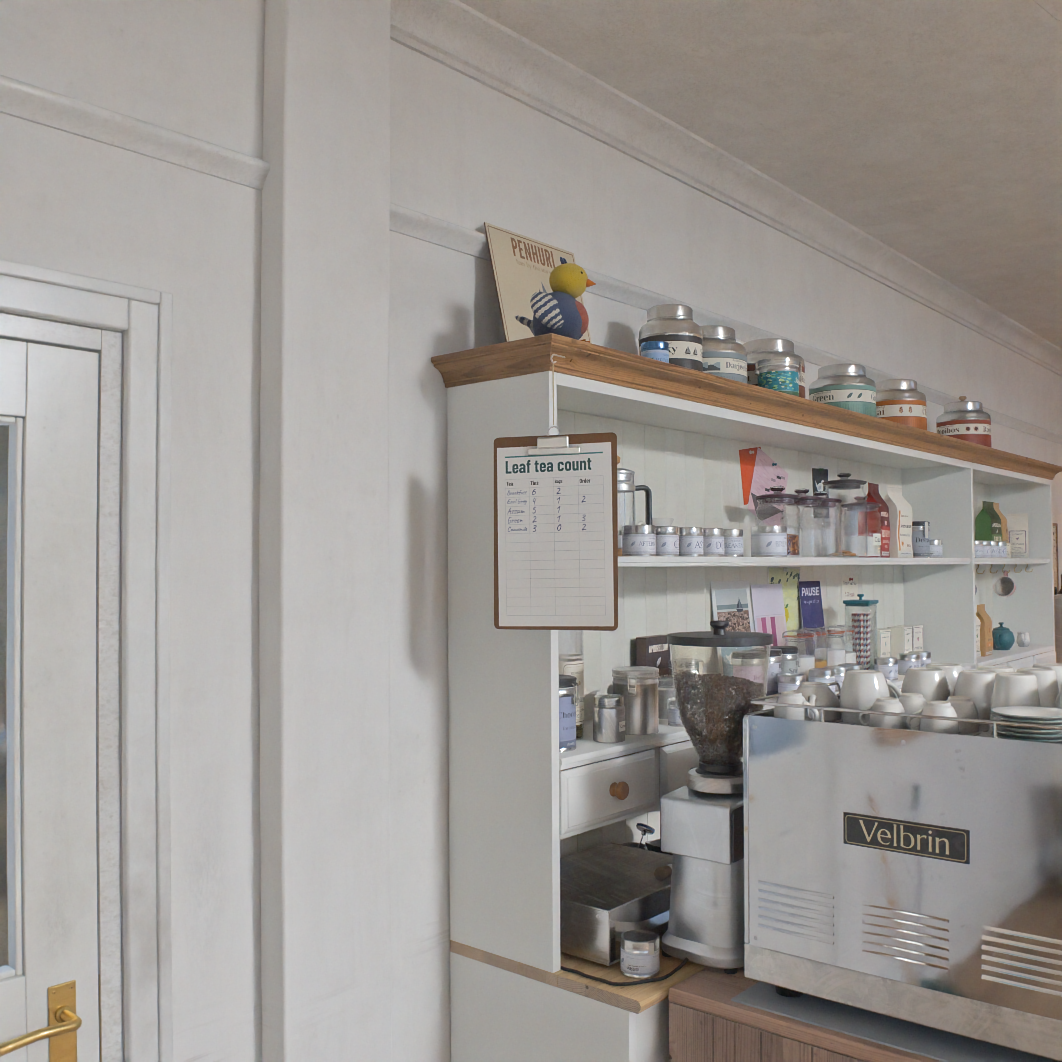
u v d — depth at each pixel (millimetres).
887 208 3313
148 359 1628
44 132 1527
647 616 2637
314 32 1826
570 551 1892
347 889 1834
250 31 1806
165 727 1625
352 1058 1830
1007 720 1545
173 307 1685
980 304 4489
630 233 2661
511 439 1936
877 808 1653
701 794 2017
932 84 2442
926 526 3623
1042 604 4568
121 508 1609
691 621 2791
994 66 2346
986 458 3849
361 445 1887
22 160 1502
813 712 1779
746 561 2522
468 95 2221
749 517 3040
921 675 1840
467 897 2078
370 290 1911
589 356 2012
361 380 1890
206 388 1728
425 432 2102
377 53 1937
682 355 2440
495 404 2055
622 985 1866
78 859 1542
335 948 1810
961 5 2085
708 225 2951
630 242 2659
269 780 1762
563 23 2167
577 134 2505
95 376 1584
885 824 1641
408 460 2066
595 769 2024
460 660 2104
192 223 1714
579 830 1999
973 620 3738
